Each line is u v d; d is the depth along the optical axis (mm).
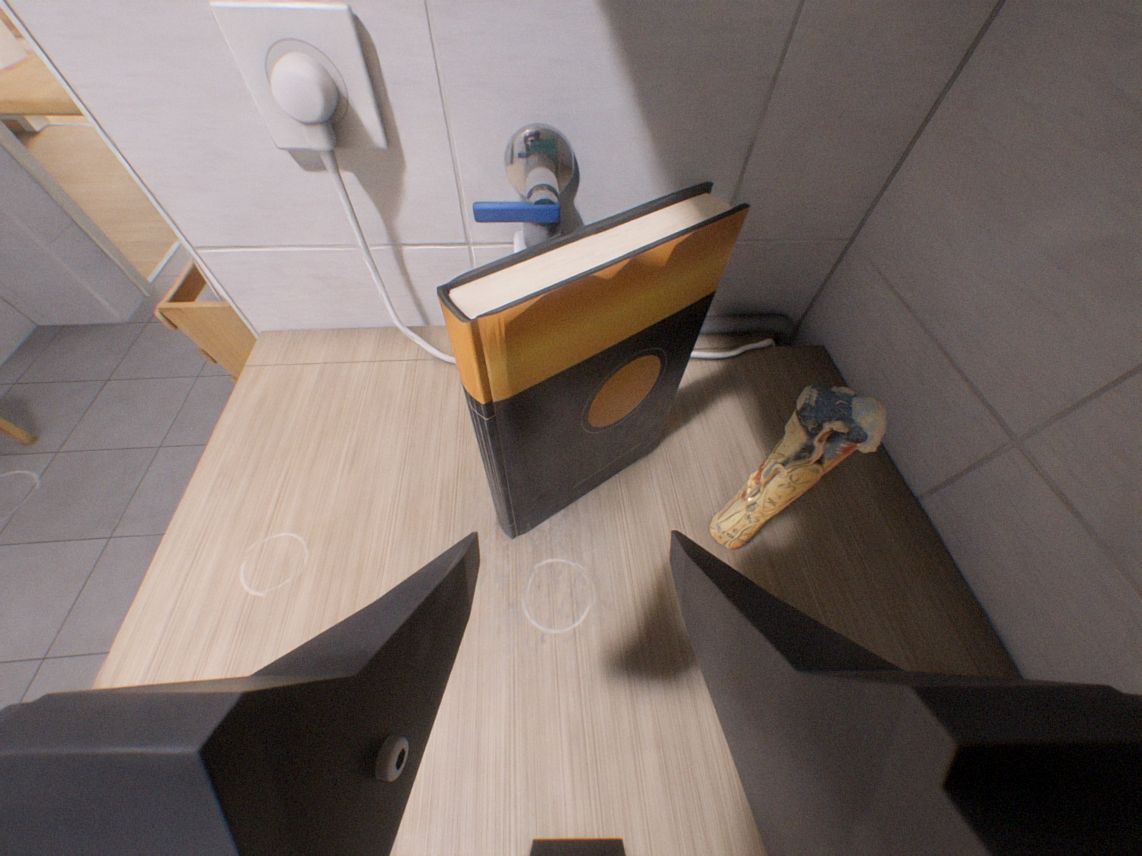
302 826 55
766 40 308
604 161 365
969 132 328
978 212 325
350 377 442
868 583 342
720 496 381
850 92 340
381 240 405
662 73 318
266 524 349
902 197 389
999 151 308
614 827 253
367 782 69
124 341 1648
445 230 403
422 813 253
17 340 1606
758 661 75
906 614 329
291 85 276
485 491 374
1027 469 301
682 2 287
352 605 316
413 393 433
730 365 474
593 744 275
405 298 461
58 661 1040
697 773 269
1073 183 268
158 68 290
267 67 286
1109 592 260
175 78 295
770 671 72
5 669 1026
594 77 317
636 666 301
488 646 305
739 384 459
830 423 213
